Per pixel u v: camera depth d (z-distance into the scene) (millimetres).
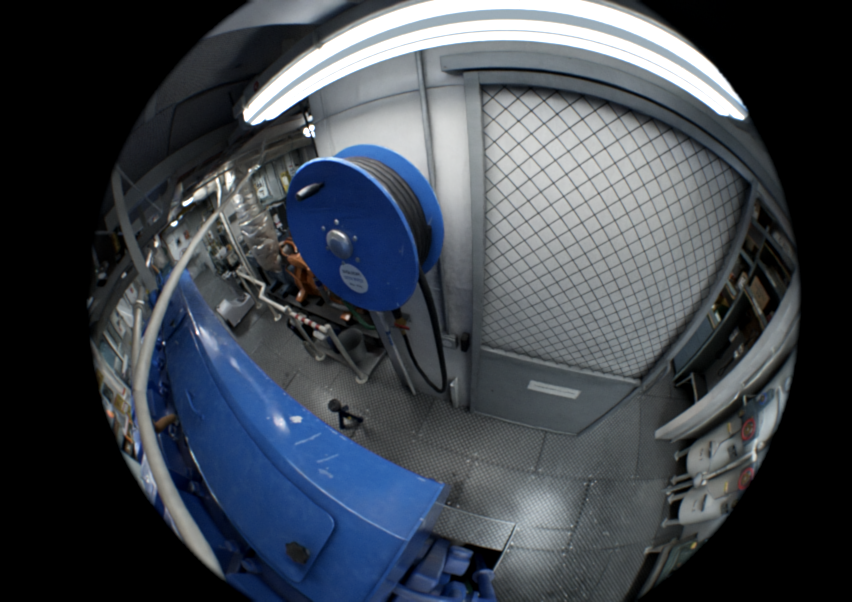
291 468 236
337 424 1705
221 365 392
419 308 1135
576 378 978
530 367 1055
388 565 138
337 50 188
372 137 620
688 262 434
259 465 219
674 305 546
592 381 947
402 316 1235
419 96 481
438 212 625
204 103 197
